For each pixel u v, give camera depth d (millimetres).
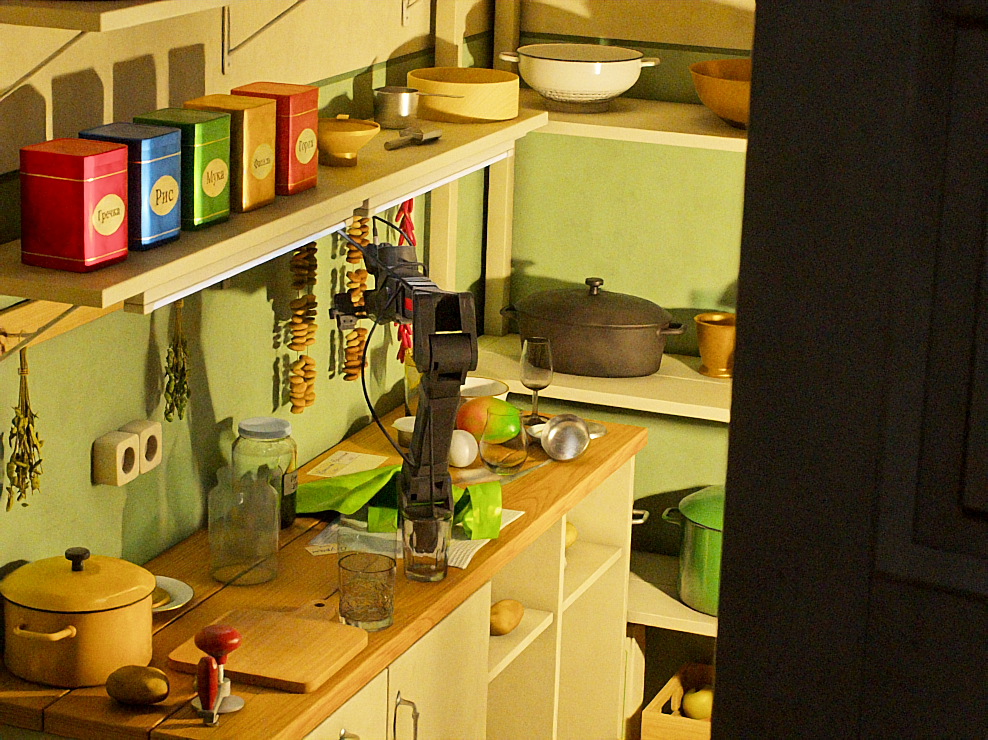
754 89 1567
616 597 4625
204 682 3090
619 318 4639
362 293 4031
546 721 4306
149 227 3233
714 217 4781
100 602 3240
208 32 3728
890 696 1600
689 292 4835
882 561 1583
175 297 3230
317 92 3665
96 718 3170
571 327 4652
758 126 1571
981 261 1516
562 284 4929
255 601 3600
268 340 4062
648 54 4754
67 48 3056
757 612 1643
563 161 4868
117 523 3650
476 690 3834
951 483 1560
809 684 1632
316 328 4098
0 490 3327
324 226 3644
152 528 3757
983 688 1562
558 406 4994
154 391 3708
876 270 1545
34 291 3052
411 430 4343
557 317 4659
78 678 3253
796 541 1616
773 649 1642
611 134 4458
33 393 3376
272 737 3132
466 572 3752
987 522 1552
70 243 3094
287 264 4094
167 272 3168
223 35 3770
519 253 4948
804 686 1634
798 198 1565
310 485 4097
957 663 1569
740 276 1599
